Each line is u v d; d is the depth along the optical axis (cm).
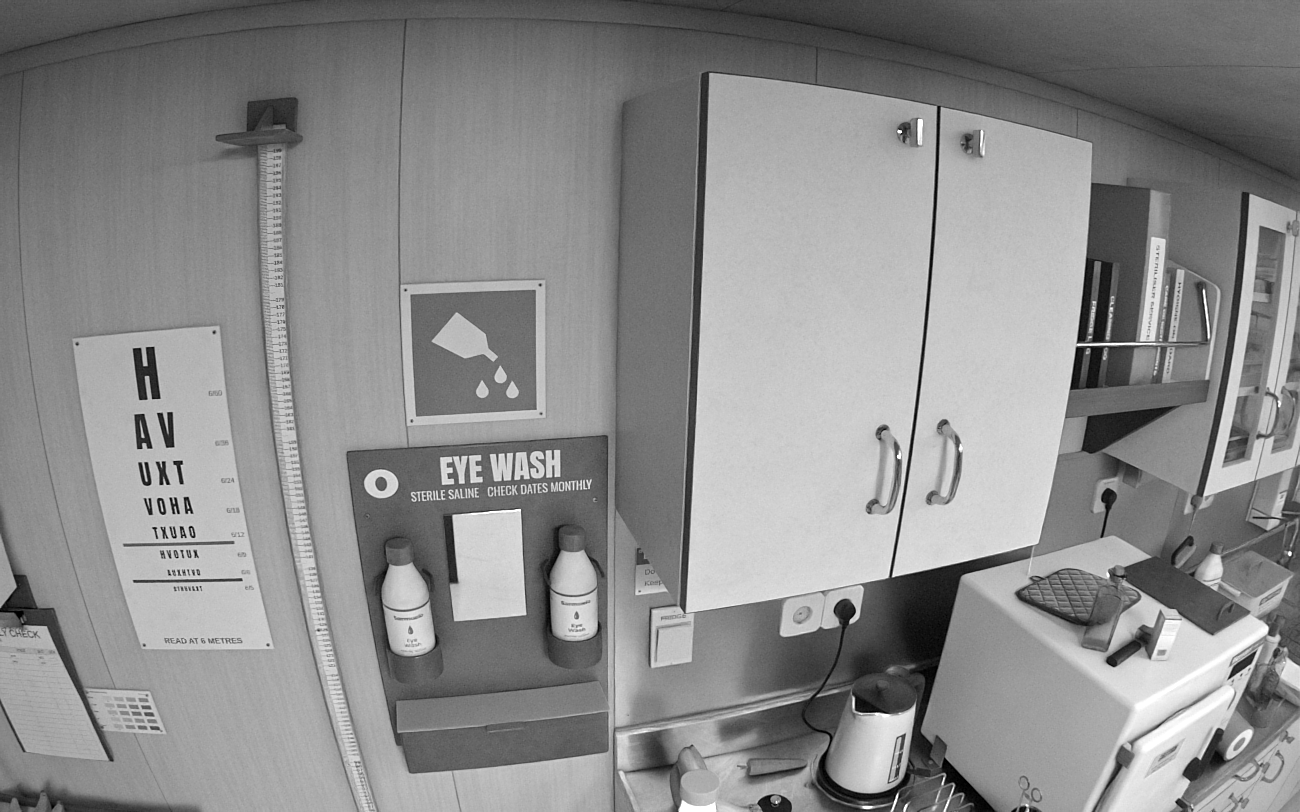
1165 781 88.8
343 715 108.7
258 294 89.9
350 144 88.4
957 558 96.6
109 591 92.2
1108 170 127.6
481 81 91.3
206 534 95.1
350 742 110.4
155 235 82.7
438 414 101.9
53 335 80.4
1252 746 113.4
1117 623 104.4
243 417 93.4
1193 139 133.6
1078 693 94.3
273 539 99.2
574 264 102.3
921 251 81.4
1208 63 75.5
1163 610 93.2
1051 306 90.0
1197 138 134.0
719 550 84.0
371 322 95.9
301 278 91.3
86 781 97.4
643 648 123.1
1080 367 106.9
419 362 99.1
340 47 84.1
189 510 93.4
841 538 88.9
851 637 137.2
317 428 97.3
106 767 98.3
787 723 136.3
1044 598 111.3
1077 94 119.8
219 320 88.9
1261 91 79.5
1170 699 86.4
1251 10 50.7
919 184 79.0
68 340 81.5
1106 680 90.1
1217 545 160.3
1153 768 84.3
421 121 90.5
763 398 80.2
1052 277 88.8
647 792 122.8
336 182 89.3
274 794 110.3
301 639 104.6
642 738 126.4
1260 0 47.2
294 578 101.8
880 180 77.4
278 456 95.2
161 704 99.4
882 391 84.8
